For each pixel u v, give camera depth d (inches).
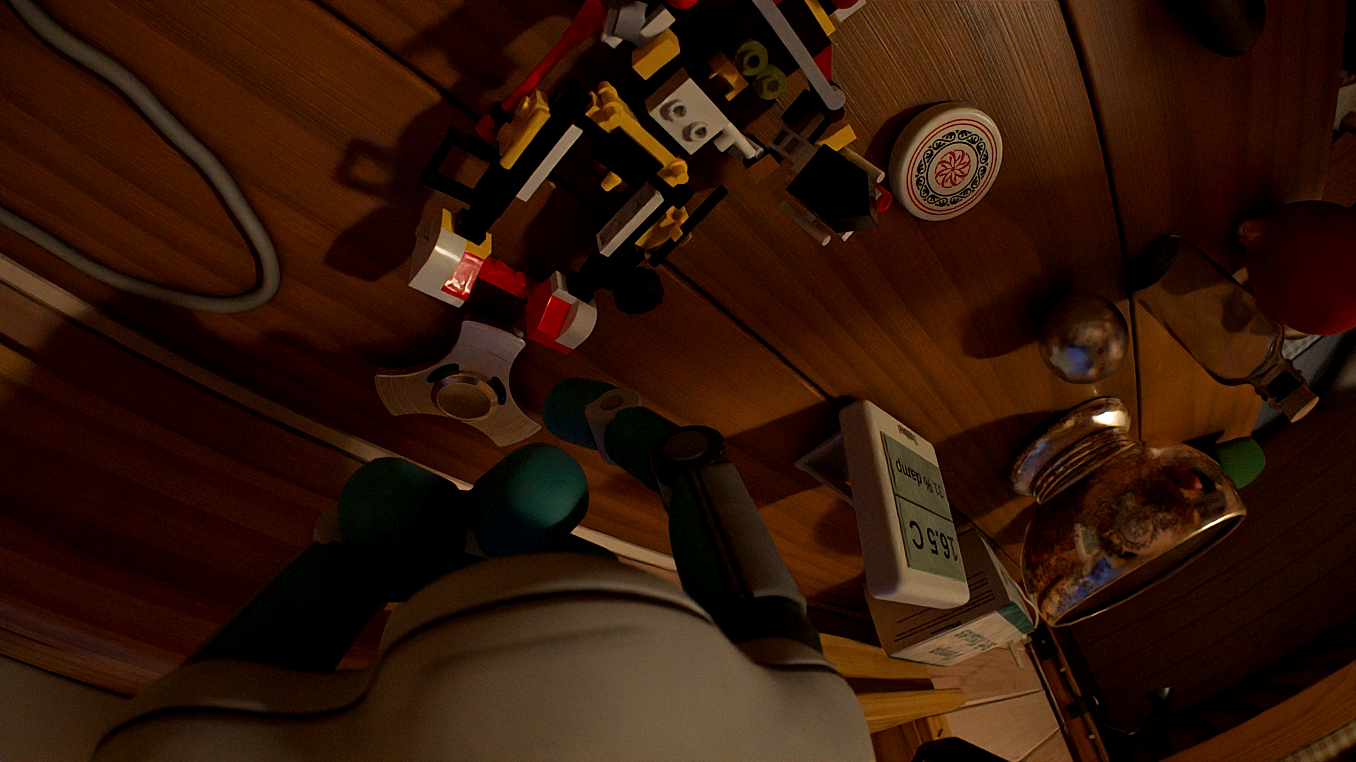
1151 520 8.23
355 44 4.36
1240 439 14.02
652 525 11.96
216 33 3.87
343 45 4.33
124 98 3.97
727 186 6.23
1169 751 44.08
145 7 3.43
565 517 3.79
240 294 6.12
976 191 6.24
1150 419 12.66
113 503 5.01
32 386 4.66
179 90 4.13
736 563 3.32
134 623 3.89
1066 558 9.51
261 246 5.49
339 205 5.57
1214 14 4.14
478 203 4.74
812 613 18.74
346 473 8.81
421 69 4.70
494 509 3.80
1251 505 60.36
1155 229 7.43
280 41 4.13
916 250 7.27
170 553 5.34
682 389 8.75
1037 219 7.07
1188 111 5.76
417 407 7.65
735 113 4.58
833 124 4.84
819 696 2.13
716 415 9.36
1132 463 9.23
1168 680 59.25
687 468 4.36
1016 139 6.06
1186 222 7.37
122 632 3.75
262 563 6.33
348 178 5.36
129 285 5.38
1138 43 5.04
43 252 4.83
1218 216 7.33
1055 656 46.15
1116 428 10.97
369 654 5.84
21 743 3.84
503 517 3.76
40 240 4.53
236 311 6.06
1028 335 9.01
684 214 5.51
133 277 5.46
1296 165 6.52
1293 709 27.18
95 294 5.51
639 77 5.15
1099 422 10.93
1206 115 5.81
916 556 7.74
